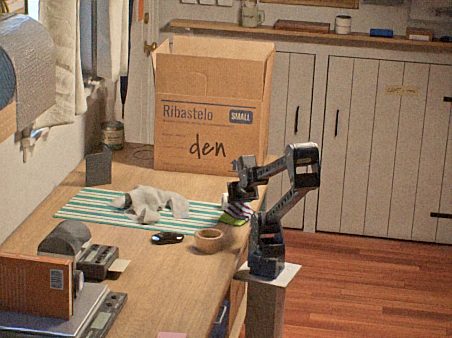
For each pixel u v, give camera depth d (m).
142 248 3.293
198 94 3.882
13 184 3.378
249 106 3.868
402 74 5.074
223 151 3.941
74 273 2.837
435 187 5.230
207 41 4.139
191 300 2.961
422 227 5.310
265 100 3.963
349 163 5.265
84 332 2.692
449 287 4.852
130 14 4.432
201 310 2.905
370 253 5.188
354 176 5.282
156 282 3.063
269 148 5.309
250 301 3.330
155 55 3.919
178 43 4.158
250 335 3.368
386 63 5.070
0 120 3.132
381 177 5.260
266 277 3.281
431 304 4.674
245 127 3.896
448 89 5.060
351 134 5.214
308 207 5.373
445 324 4.495
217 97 3.875
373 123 5.430
